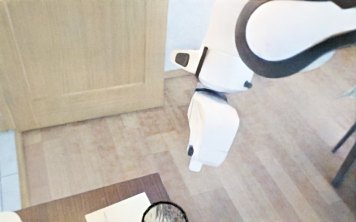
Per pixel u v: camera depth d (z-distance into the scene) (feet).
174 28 7.454
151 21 6.029
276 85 8.432
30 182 5.946
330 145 7.131
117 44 6.142
